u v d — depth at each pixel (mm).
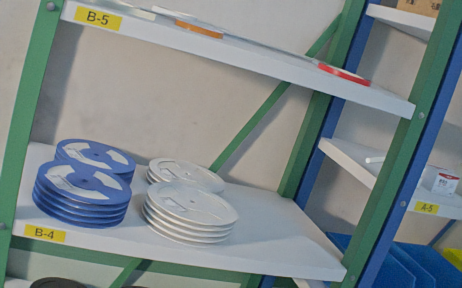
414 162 1020
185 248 932
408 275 1227
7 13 1071
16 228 816
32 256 1273
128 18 767
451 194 1187
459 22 948
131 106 1232
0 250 815
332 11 1309
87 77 1177
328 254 1112
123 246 887
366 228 1038
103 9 752
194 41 810
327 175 1465
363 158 1272
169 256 921
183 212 962
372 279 1091
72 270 1321
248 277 1449
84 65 1166
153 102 1246
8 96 1131
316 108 1331
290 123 1376
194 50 815
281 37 1291
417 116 985
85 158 1085
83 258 1320
